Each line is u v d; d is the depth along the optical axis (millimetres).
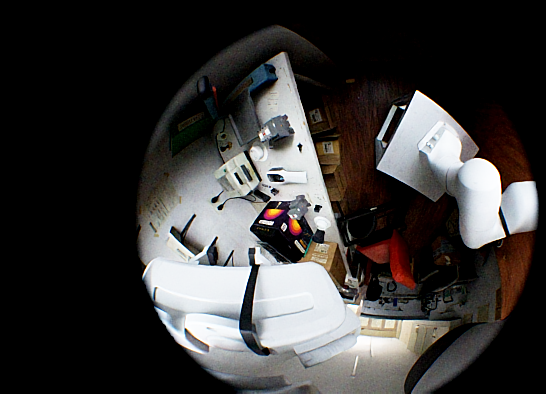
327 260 810
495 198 73
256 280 74
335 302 77
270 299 65
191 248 322
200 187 429
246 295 52
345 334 61
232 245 695
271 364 639
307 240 802
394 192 1247
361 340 3115
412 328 2165
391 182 1169
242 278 69
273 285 77
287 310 62
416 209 1313
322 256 837
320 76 543
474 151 237
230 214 683
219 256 576
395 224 1449
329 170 1040
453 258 1179
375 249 1334
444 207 1135
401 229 1658
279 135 305
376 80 495
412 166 432
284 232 579
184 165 278
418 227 1524
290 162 475
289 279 88
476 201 108
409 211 1372
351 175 1249
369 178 1215
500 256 157
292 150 428
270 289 72
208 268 58
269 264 106
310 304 73
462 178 127
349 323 71
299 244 712
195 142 302
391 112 591
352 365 1187
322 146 1044
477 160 94
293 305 68
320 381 565
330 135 894
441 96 372
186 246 268
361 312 2908
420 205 1251
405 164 438
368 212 1132
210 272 56
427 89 391
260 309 55
